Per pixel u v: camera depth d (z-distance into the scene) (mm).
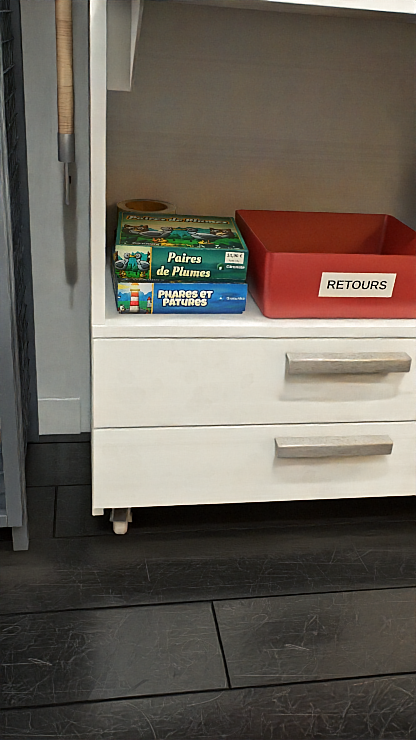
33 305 1417
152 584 1180
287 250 1311
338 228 1311
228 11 1222
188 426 1136
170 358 1071
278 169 1362
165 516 1343
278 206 1395
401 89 1331
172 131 1298
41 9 1199
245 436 1159
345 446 1169
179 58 1243
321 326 1090
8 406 1074
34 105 1265
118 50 873
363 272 1083
